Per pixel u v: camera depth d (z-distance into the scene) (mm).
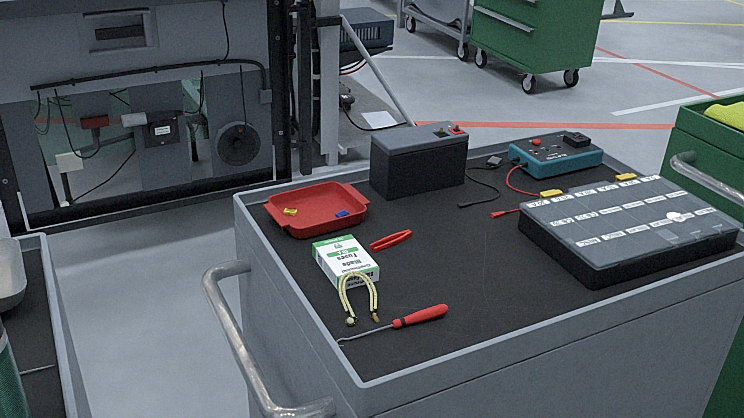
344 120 3039
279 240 987
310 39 2492
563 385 903
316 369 841
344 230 1017
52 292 832
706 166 1439
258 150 2557
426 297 885
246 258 1047
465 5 4435
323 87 2654
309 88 2586
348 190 1073
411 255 967
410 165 1084
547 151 1199
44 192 2278
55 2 1940
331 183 1097
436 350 798
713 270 946
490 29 4302
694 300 961
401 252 973
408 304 871
